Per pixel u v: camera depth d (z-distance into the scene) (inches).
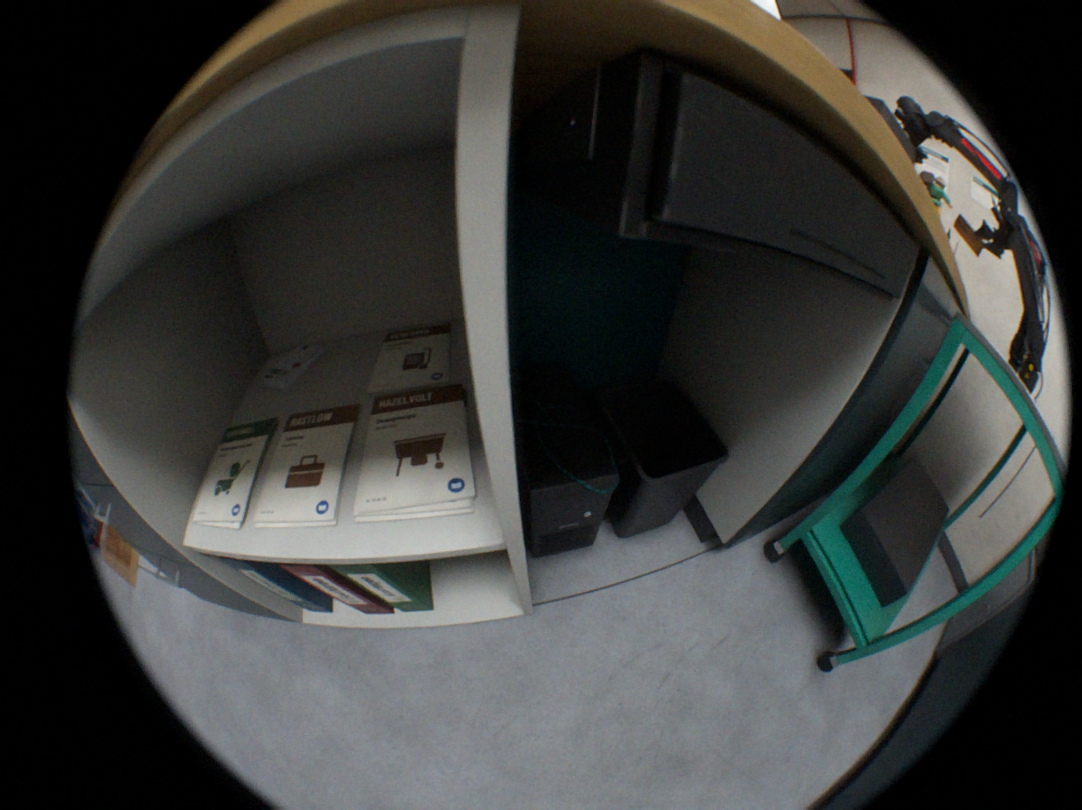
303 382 18.47
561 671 21.81
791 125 3.78
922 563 15.07
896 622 18.89
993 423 15.45
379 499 12.32
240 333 16.07
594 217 6.21
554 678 21.22
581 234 24.76
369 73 2.13
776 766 9.98
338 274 19.73
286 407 16.36
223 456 11.85
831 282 14.39
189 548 6.98
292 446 13.75
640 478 24.42
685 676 21.12
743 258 21.60
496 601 22.89
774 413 21.52
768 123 3.44
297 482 12.15
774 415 21.54
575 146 6.08
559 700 19.52
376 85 2.73
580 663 22.52
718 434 28.75
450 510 12.82
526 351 31.65
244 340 16.74
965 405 22.64
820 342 16.38
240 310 15.73
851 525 22.67
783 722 14.53
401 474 13.51
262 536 9.62
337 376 19.26
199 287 9.84
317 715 11.90
